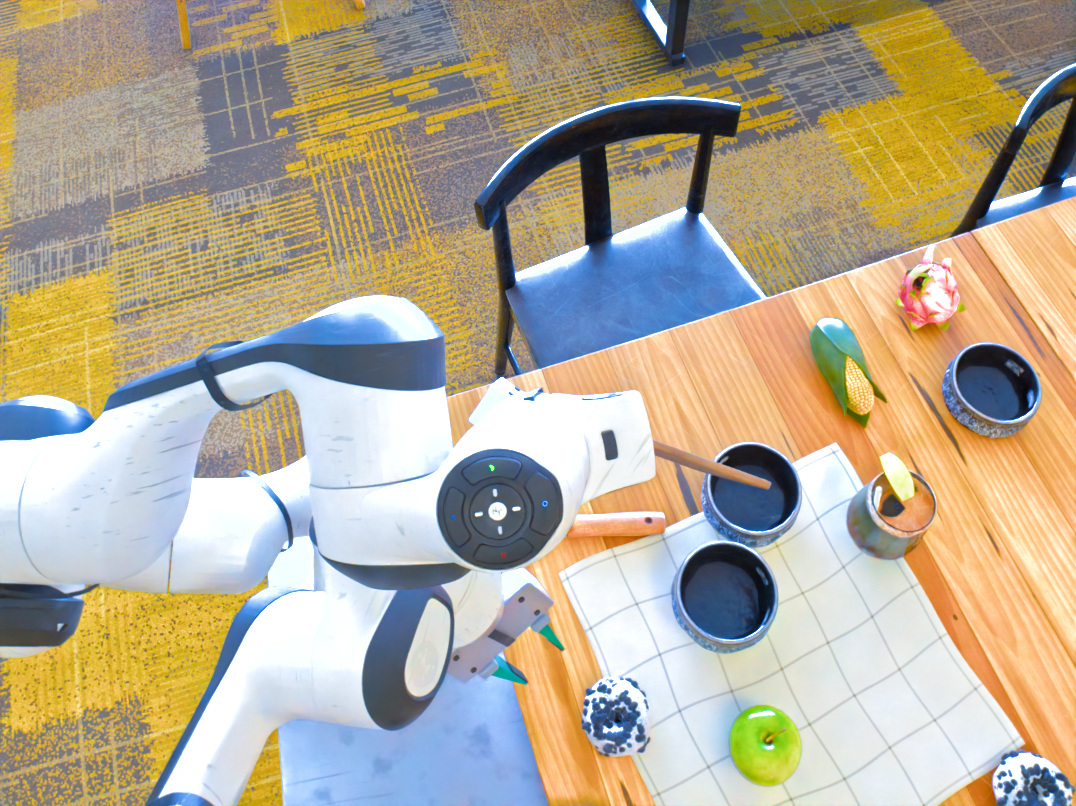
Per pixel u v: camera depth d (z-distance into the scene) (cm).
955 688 101.6
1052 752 96.9
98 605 181.7
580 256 173.3
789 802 95.8
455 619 74.9
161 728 167.4
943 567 110.0
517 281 170.9
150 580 84.2
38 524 62.4
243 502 88.4
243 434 203.6
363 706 64.0
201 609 180.8
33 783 162.0
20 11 295.0
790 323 131.8
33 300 227.2
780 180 239.2
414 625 66.5
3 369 215.6
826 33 270.9
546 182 242.3
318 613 69.1
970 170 238.2
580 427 65.6
